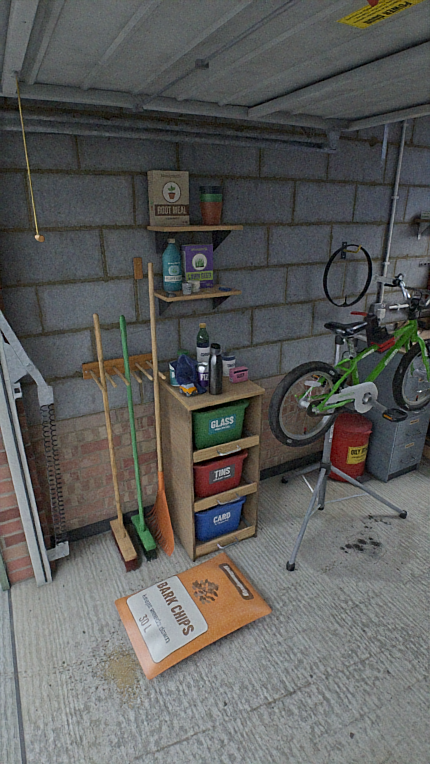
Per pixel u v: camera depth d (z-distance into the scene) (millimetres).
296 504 2612
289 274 2394
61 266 1819
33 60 1115
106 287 1940
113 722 1475
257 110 1617
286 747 1400
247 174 2074
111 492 2327
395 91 1439
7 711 1503
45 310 1849
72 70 1218
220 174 2010
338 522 2456
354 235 2520
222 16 885
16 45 925
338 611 1899
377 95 1493
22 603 1942
